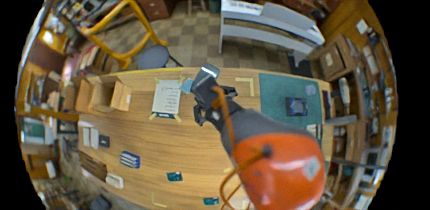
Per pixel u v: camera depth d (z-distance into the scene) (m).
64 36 1.515
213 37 1.696
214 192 0.522
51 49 1.119
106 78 0.516
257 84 0.610
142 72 0.658
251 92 0.603
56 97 0.929
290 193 0.077
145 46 1.744
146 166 0.561
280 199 0.082
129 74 0.663
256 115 0.184
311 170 0.079
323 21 1.297
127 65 1.667
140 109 0.618
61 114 0.929
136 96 0.633
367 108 0.484
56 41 1.249
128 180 0.545
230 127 0.157
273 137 0.134
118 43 1.830
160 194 0.527
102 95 0.568
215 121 0.245
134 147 0.582
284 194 0.081
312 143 0.106
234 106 0.236
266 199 0.096
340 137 1.079
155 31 1.796
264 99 0.592
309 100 0.575
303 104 0.555
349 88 1.039
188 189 0.530
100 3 1.105
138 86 0.644
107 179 0.482
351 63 0.659
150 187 0.537
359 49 0.580
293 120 0.562
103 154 0.579
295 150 0.105
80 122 0.631
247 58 1.606
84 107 0.482
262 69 1.567
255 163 0.127
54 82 1.527
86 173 0.550
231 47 1.649
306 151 0.098
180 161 0.561
